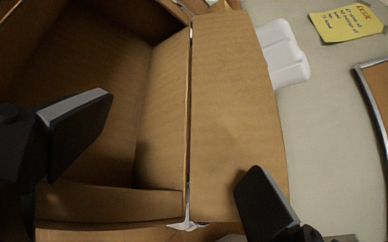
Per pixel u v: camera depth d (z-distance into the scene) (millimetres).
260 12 551
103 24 160
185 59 150
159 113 152
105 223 64
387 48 213
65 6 123
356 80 273
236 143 110
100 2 145
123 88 169
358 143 245
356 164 237
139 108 180
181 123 127
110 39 166
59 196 52
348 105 279
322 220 250
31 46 90
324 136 305
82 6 140
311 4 398
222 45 146
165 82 161
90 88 139
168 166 123
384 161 193
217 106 124
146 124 162
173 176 116
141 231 147
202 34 158
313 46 372
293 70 248
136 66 189
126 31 186
